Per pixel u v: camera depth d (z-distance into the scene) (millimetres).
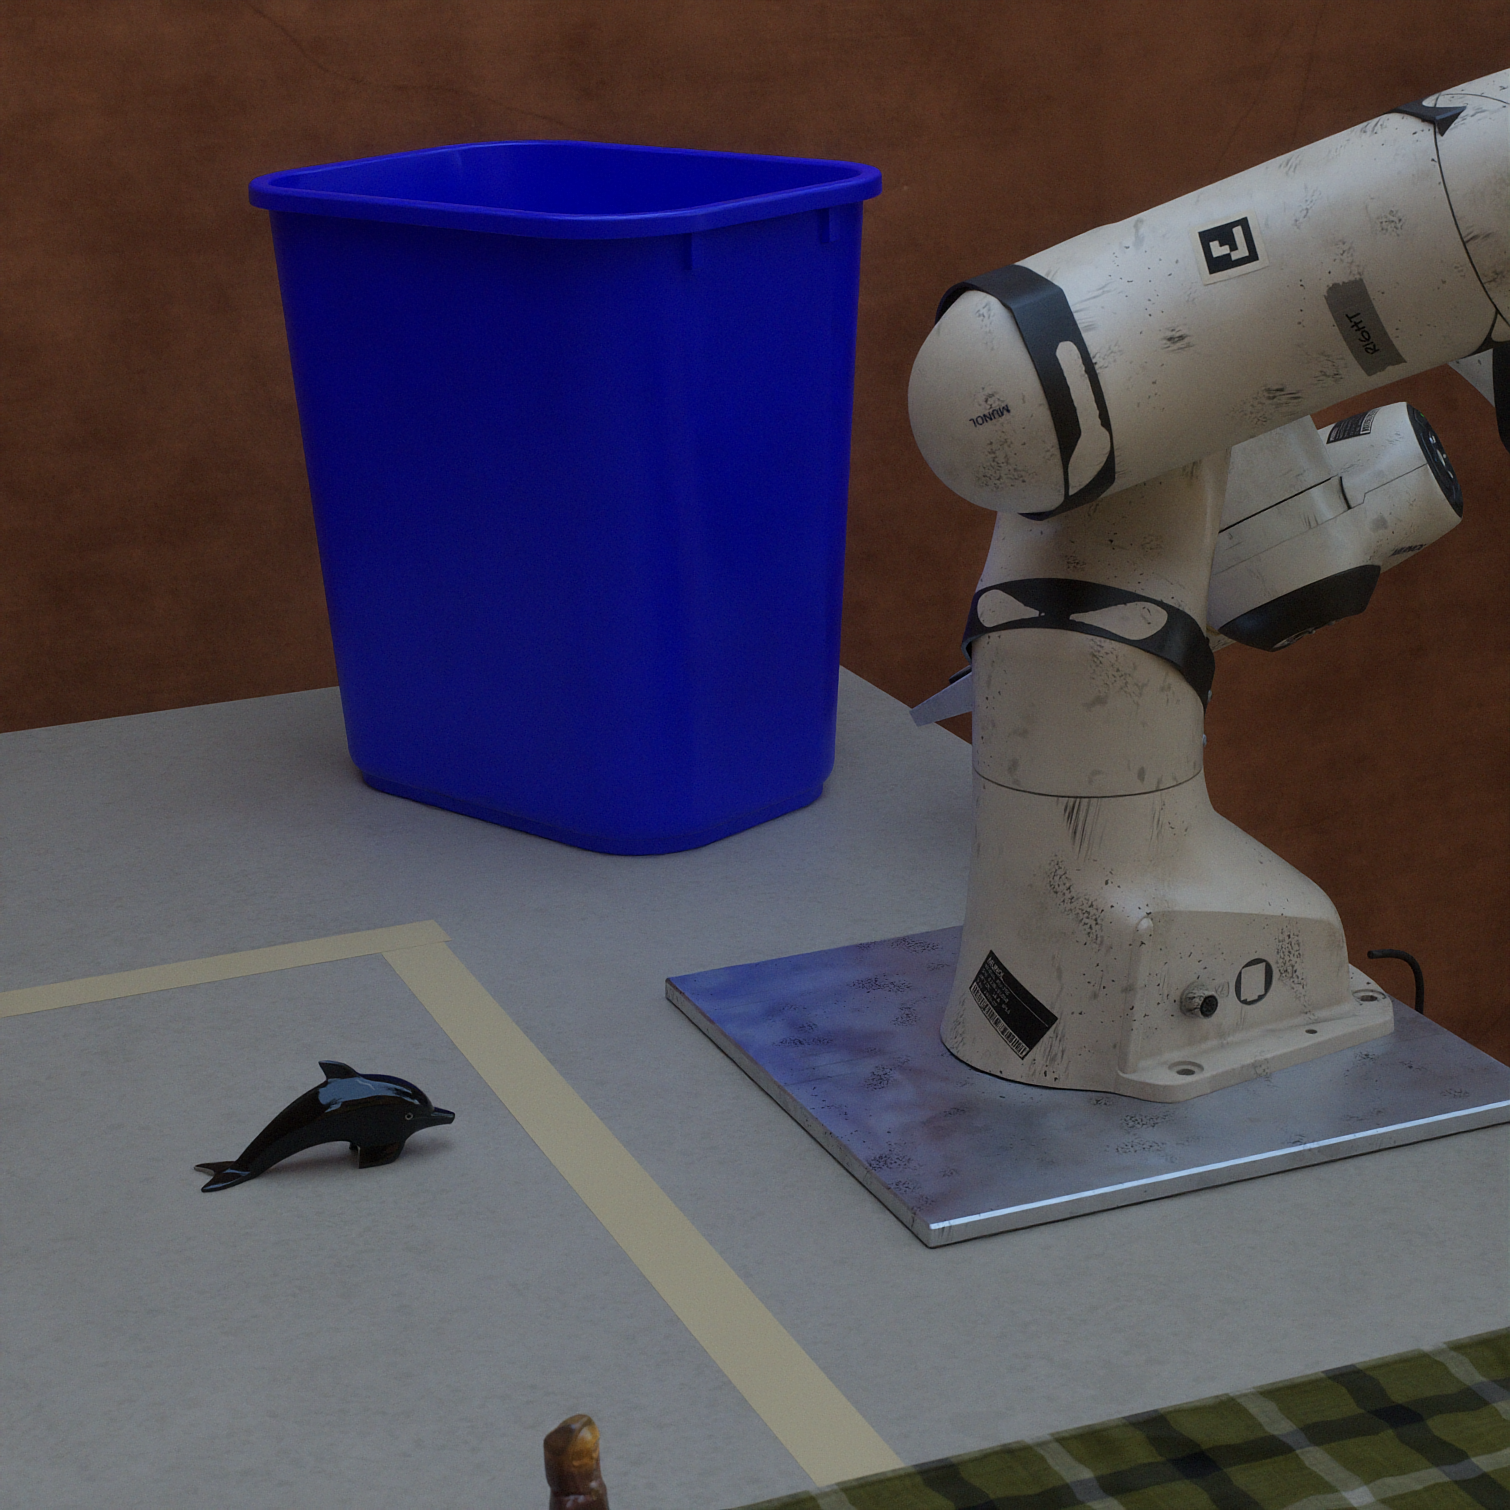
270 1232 1387
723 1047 1558
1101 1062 1468
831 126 2488
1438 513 1668
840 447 1847
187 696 2430
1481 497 2835
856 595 2624
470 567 1835
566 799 1843
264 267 2350
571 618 1789
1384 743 2877
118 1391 1254
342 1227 1389
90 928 1759
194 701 2434
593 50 2395
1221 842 1485
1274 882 1498
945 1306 1300
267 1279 1344
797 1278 1328
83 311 2309
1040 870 1460
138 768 2038
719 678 1816
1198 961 1474
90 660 2392
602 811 1830
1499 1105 1443
